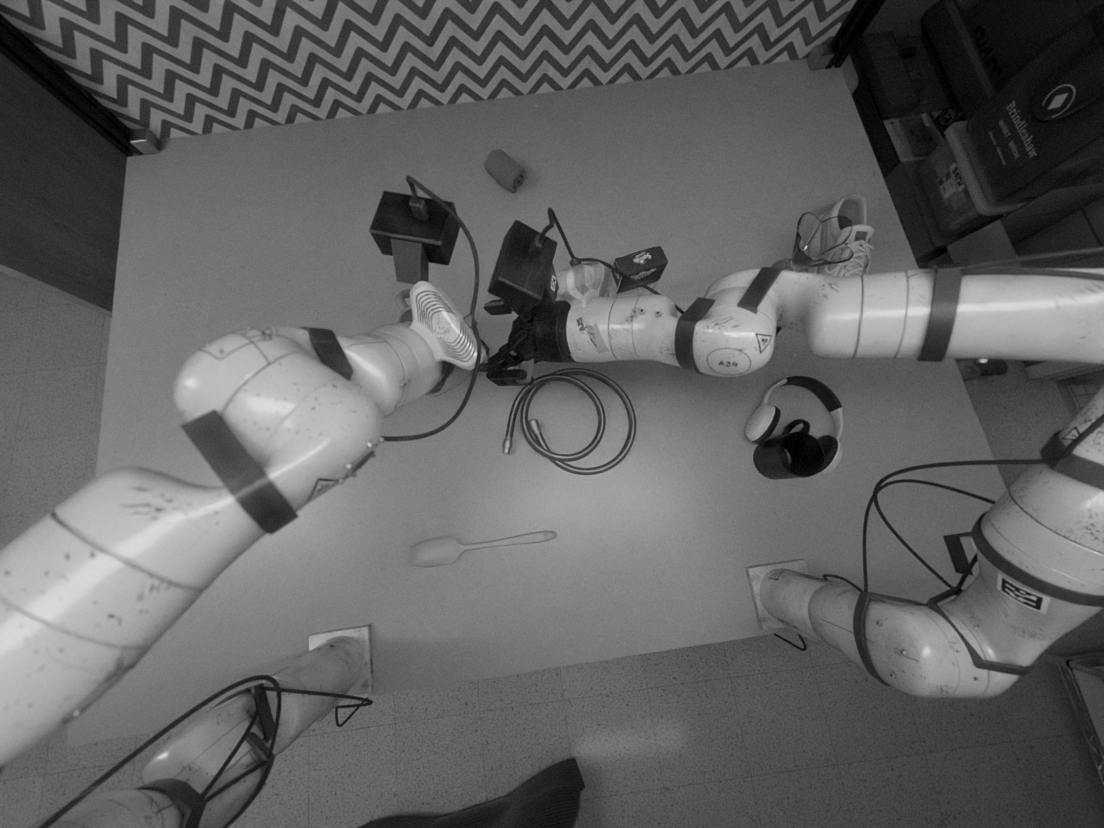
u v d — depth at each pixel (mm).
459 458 825
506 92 1012
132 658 175
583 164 981
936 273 300
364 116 1019
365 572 778
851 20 954
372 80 942
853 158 976
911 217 1543
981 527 389
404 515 801
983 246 1310
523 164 982
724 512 796
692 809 1381
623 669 1477
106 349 1777
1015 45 1600
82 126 1549
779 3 910
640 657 1485
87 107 880
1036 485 343
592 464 820
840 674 1466
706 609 758
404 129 1009
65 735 1451
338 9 807
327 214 957
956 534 775
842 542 782
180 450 835
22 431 1699
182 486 188
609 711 1448
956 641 435
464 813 1329
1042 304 263
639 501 803
